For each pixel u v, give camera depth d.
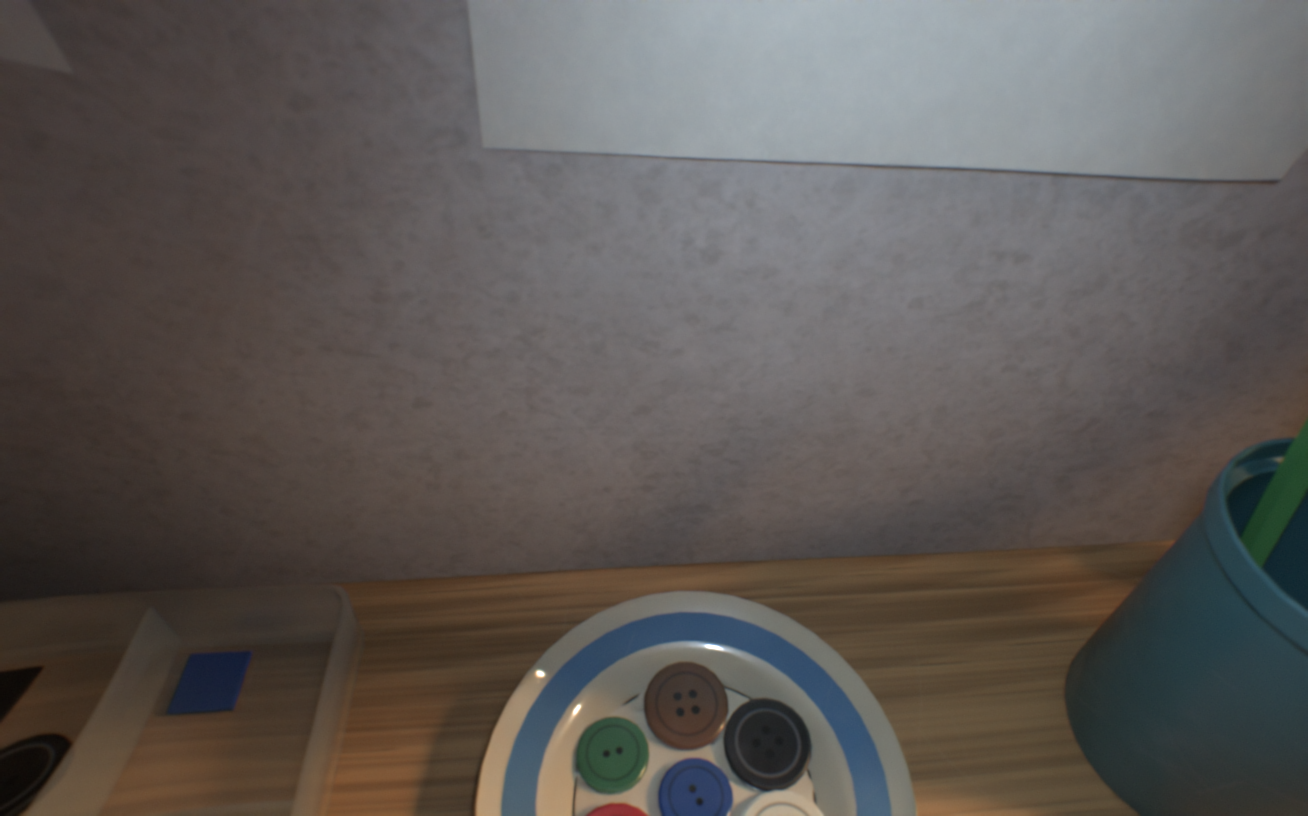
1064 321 0.233
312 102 0.167
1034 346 0.240
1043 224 0.207
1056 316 0.232
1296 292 0.233
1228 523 0.171
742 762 0.217
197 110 0.166
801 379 0.242
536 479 0.266
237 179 0.178
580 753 0.217
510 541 0.292
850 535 0.309
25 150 0.170
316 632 0.250
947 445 0.272
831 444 0.266
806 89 0.171
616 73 0.165
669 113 0.172
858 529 0.306
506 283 0.205
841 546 0.314
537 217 0.192
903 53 0.167
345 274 0.199
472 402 0.237
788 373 0.239
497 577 0.269
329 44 0.158
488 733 0.229
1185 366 0.253
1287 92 0.180
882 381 0.245
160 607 0.234
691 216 0.195
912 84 0.171
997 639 0.258
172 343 0.211
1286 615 0.158
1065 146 0.185
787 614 0.262
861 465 0.276
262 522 0.271
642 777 0.217
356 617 0.238
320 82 0.164
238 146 0.172
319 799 0.200
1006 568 0.280
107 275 0.193
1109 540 0.329
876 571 0.276
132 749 0.219
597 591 0.265
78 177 0.175
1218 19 0.167
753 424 0.255
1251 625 0.168
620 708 0.231
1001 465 0.283
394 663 0.244
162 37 0.155
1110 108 0.178
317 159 0.176
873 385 0.246
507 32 0.158
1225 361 0.253
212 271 0.195
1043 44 0.167
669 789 0.211
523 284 0.206
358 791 0.215
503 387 0.233
